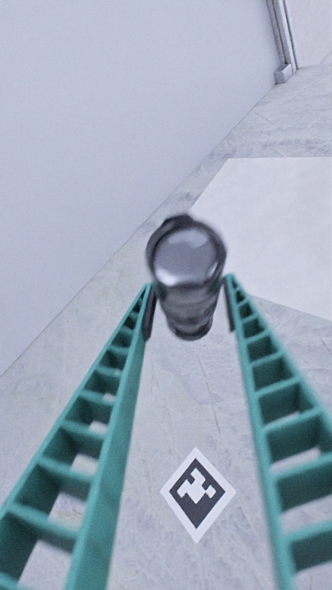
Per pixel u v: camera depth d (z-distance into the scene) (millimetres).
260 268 493
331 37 862
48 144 552
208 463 377
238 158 681
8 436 574
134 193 685
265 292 465
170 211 702
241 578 304
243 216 576
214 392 422
